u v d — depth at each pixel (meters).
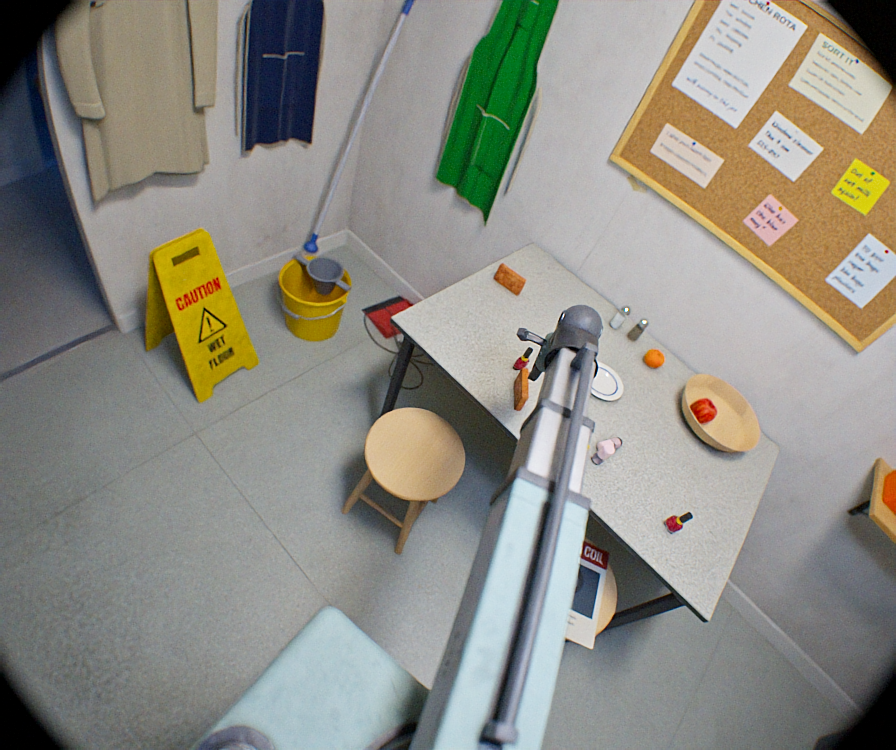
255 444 1.730
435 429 1.442
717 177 1.198
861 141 0.926
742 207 1.191
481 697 0.382
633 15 1.138
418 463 1.358
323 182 2.106
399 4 1.591
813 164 1.026
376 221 2.280
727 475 1.285
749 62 1.010
